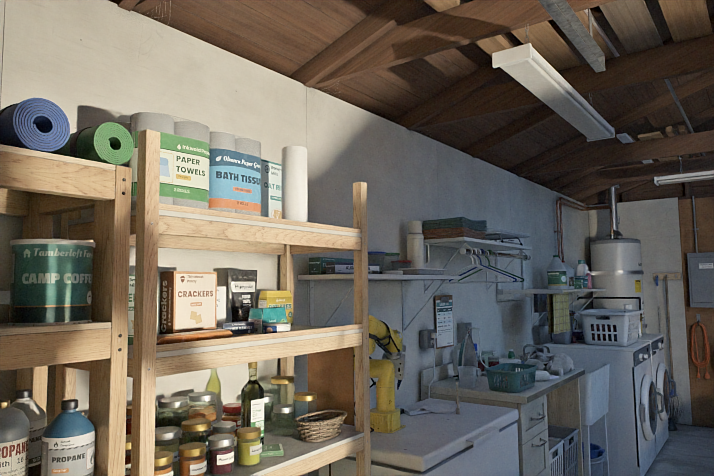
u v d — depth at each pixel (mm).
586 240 6231
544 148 4379
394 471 2005
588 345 4327
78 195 1147
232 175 1746
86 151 1202
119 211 1208
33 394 1380
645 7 2103
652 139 4024
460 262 3614
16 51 1502
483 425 2377
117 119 1728
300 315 2347
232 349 1493
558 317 3931
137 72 1795
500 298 4041
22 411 1159
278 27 2187
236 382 2045
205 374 1935
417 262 2956
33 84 1532
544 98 2132
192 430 1577
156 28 1863
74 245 1137
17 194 1426
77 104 1628
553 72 1935
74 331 1115
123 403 1188
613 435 4127
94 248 1241
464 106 2999
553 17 1454
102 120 1688
